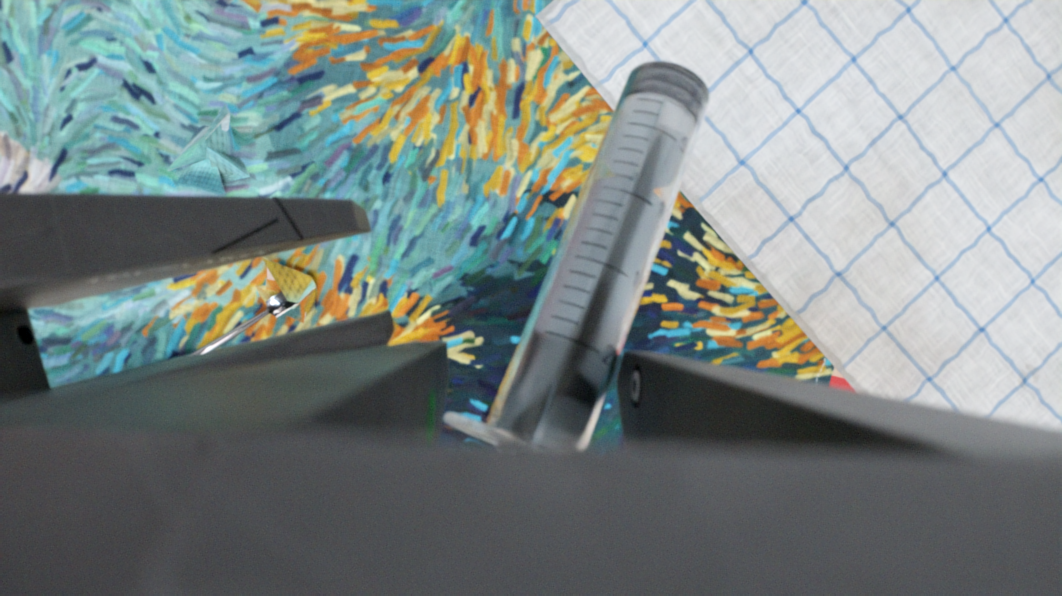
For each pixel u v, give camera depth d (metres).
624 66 0.304
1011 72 0.311
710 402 0.072
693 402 0.079
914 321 0.320
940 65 0.310
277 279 0.300
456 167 0.307
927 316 0.320
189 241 0.098
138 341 0.308
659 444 0.094
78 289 0.107
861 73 0.308
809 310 0.316
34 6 0.294
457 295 0.311
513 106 0.305
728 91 0.307
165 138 0.300
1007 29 0.310
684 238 0.313
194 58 0.299
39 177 0.300
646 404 0.104
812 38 0.306
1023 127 0.314
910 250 0.317
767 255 0.313
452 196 0.308
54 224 0.086
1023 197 0.317
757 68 0.306
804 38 0.306
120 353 0.308
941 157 0.314
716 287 0.315
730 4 0.304
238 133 0.301
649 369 0.103
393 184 0.306
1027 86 0.312
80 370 0.308
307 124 0.303
